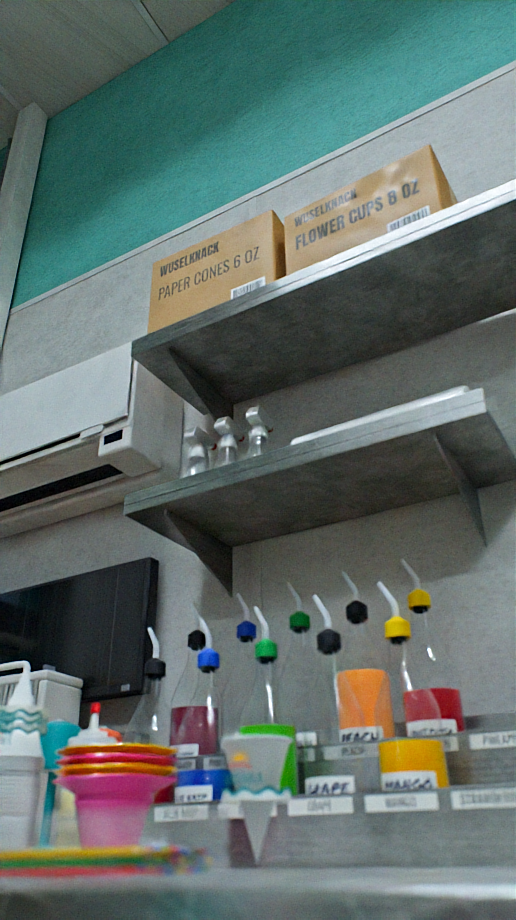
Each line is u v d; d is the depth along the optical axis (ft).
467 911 1.095
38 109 8.792
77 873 1.680
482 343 4.335
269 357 4.649
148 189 7.068
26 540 5.747
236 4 7.726
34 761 2.769
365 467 3.657
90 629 4.664
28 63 8.347
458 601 3.739
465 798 2.511
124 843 2.510
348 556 4.184
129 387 4.883
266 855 2.784
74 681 4.399
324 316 4.300
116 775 2.488
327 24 6.665
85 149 8.124
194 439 4.498
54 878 2.096
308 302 4.187
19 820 2.651
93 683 4.459
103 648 4.538
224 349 4.566
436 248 3.830
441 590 3.810
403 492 3.923
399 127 5.555
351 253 3.976
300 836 2.747
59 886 1.503
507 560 3.699
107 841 2.490
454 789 2.542
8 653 4.960
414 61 5.793
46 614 4.932
